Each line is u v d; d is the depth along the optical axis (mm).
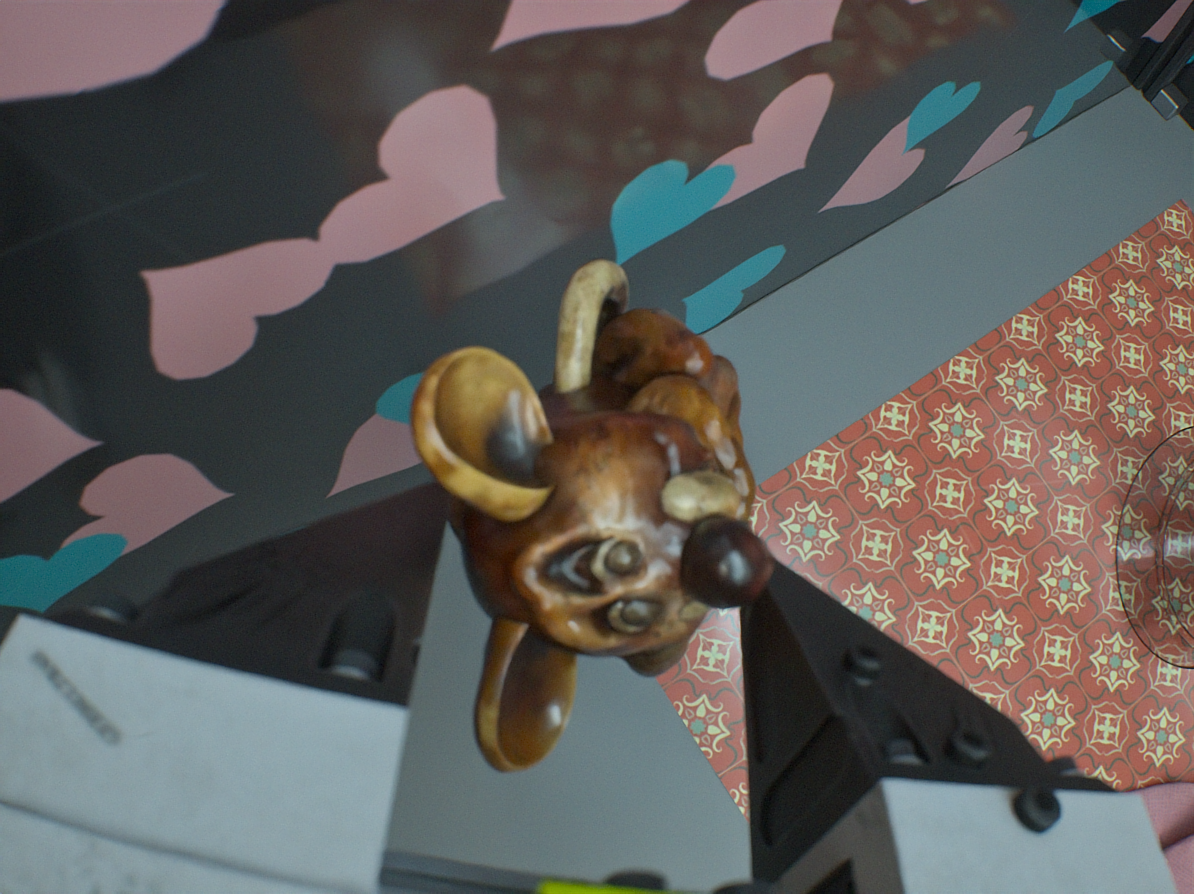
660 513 130
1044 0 354
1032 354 494
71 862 59
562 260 329
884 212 498
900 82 353
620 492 129
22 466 235
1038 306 504
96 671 75
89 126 156
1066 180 533
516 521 130
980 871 83
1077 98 515
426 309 303
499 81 220
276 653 87
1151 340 495
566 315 178
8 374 200
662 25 235
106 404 238
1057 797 90
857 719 105
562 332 177
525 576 125
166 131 170
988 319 503
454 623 457
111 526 300
